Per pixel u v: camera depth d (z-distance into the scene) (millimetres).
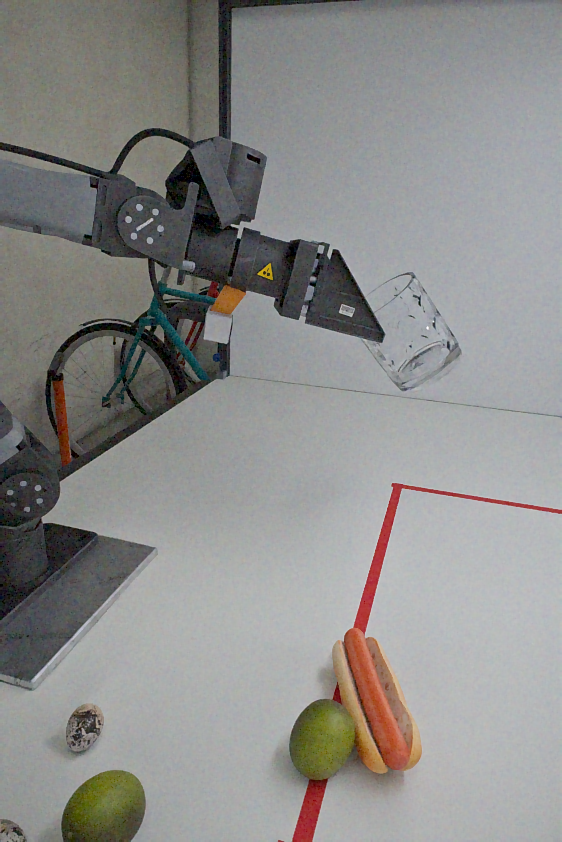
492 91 1009
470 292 1130
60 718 445
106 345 3024
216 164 502
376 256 1161
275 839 366
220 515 743
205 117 3562
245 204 529
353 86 1072
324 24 1053
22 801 383
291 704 466
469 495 820
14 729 435
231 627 548
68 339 2444
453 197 1083
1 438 503
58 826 369
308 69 1085
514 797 398
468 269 1117
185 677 488
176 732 437
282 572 632
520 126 1014
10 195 448
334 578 626
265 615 565
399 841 368
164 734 435
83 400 2890
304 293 531
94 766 409
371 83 1061
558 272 1072
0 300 2261
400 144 1080
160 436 985
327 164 1131
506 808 391
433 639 542
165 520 727
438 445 992
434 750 431
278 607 577
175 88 3368
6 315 2303
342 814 383
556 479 881
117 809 341
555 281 1078
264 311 1271
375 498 802
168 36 3216
